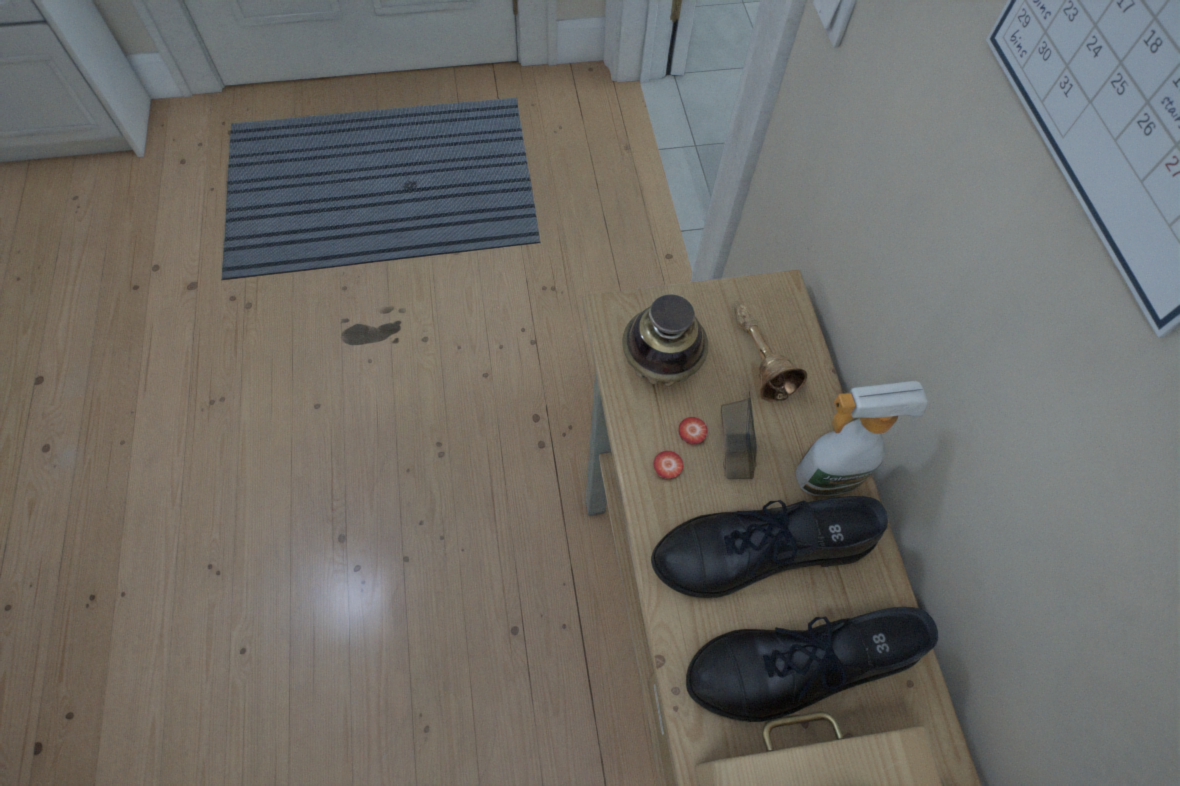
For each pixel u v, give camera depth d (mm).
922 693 835
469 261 2030
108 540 1660
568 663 1580
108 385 1827
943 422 816
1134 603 588
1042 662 706
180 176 2124
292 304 1949
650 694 1225
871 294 935
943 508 838
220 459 1753
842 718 821
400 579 1645
